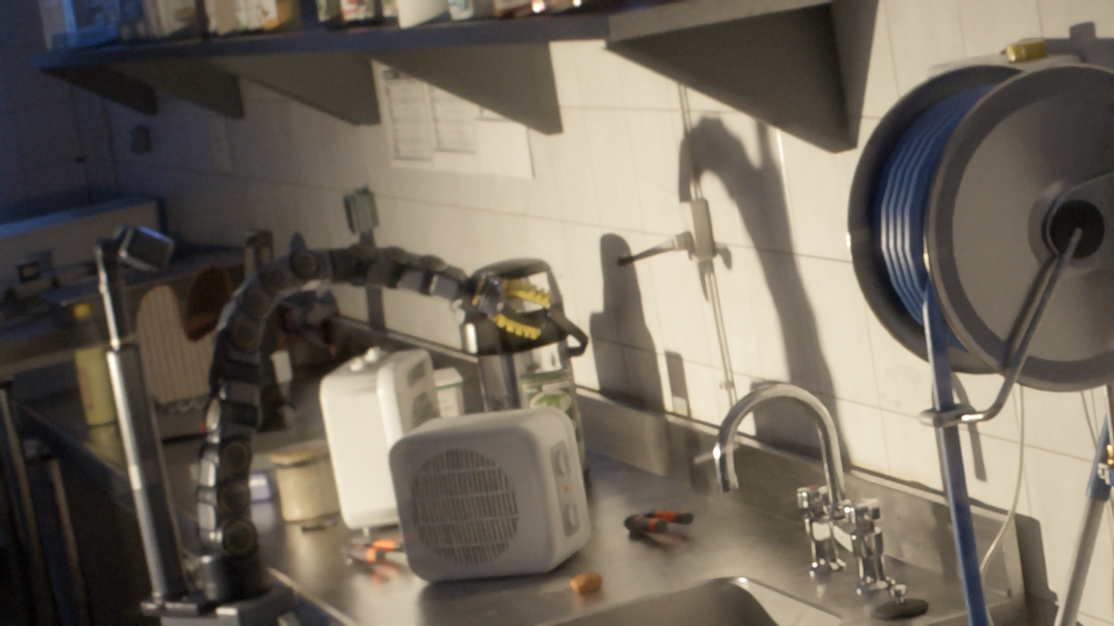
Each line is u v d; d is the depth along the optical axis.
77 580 6.654
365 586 4.178
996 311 2.887
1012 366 2.884
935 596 3.653
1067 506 3.481
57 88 9.028
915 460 3.840
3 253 7.712
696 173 4.296
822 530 3.814
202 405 5.779
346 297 6.352
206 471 3.989
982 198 2.860
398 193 5.780
